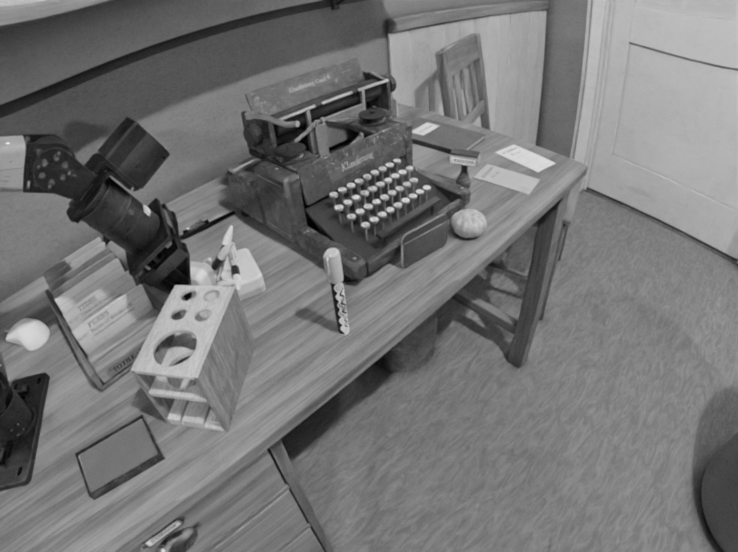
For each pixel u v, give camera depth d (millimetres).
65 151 397
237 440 504
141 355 466
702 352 1366
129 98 795
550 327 1540
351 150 752
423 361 1438
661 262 1759
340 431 1296
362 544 1032
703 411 1186
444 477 1161
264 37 950
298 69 1063
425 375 1431
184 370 448
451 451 1221
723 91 1446
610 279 1702
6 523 408
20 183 376
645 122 1805
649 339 1447
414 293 675
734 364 1302
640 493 1031
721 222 1716
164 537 492
